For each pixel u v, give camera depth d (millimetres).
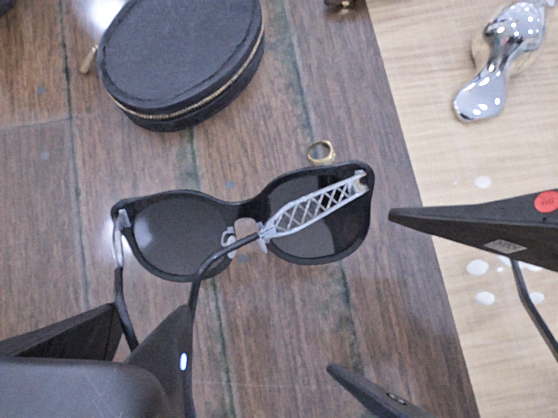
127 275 300
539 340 290
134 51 297
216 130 325
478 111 320
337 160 319
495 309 295
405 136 324
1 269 301
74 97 332
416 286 297
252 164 318
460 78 335
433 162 319
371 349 288
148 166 318
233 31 300
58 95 332
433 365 285
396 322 292
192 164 318
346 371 159
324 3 341
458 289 298
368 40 342
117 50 297
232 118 327
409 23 347
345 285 298
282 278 299
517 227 128
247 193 313
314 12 348
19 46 342
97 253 304
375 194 313
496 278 300
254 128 325
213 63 294
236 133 324
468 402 280
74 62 338
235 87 316
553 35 343
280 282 298
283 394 282
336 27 345
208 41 298
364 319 292
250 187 314
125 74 293
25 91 333
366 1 352
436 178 316
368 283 298
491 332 291
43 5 351
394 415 129
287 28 345
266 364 286
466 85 326
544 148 321
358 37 342
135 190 314
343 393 282
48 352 104
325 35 343
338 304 295
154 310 294
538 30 297
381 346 288
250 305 295
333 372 154
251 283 298
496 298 296
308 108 328
